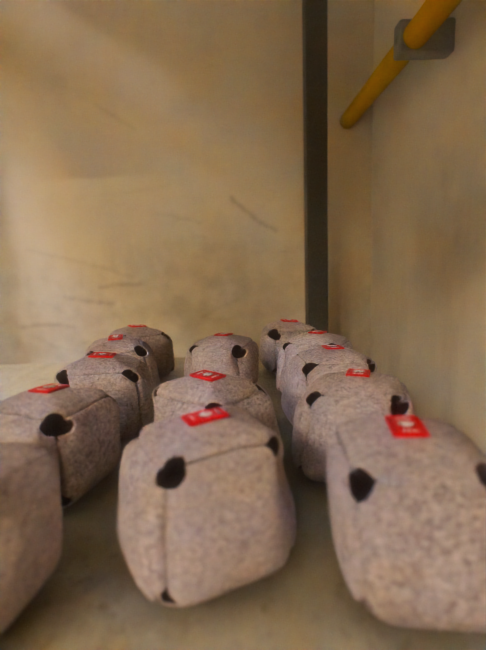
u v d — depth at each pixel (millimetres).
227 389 260
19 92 683
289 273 731
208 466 171
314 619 167
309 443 254
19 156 695
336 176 712
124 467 196
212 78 687
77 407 242
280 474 195
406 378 599
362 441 177
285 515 183
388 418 187
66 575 196
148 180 705
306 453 255
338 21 682
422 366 547
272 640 158
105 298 729
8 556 154
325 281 645
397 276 618
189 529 163
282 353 428
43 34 673
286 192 713
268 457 180
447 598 146
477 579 145
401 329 611
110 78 683
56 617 173
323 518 231
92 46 677
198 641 159
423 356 543
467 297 437
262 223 719
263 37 682
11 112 686
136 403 331
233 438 183
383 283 676
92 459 245
